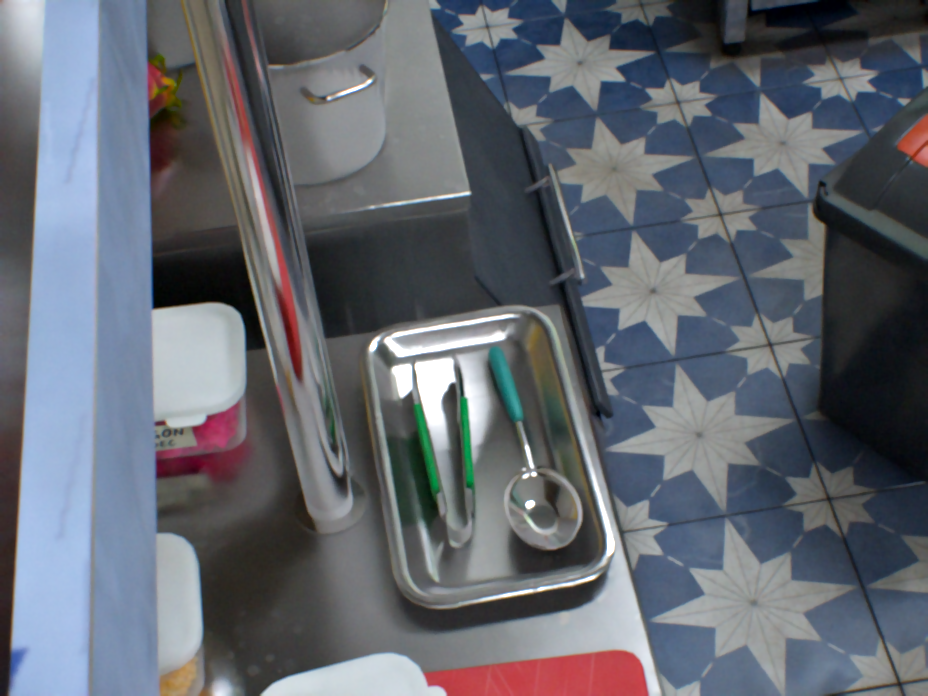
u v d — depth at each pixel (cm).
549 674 109.3
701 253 245.2
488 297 147.5
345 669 101.9
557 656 112.7
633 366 230.4
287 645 114.6
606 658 109.9
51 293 25.7
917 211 183.1
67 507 22.7
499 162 176.8
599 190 256.2
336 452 116.0
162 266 137.1
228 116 89.6
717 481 215.4
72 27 30.6
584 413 127.7
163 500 124.1
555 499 121.2
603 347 233.1
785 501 212.5
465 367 131.7
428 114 143.4
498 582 116.5
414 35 151.4
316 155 134.5
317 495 118.7
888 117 264.4
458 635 114.3
